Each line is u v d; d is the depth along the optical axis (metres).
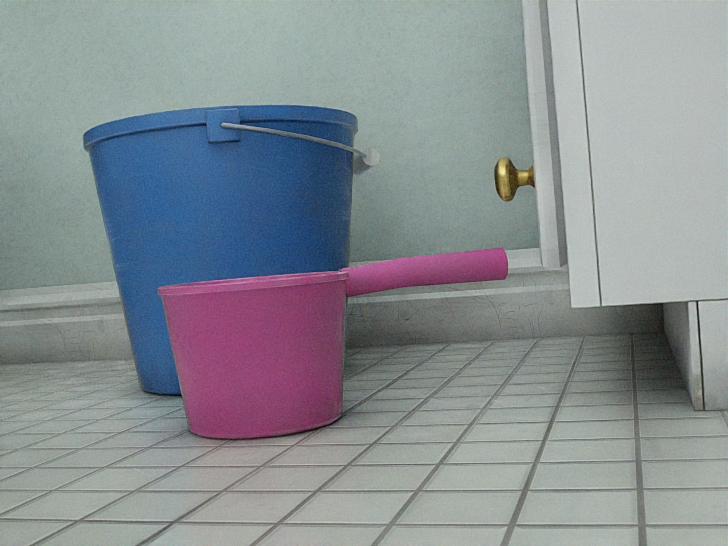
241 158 0.770
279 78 1.137
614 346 0.911
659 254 0.562
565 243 0.607
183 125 0.759
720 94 0.547
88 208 1.225
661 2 0.554
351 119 0.852
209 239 0.776
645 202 0.563
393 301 1.095
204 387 0.594
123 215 0.804
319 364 0.602
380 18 1.096
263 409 0.587
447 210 1.085
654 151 0.560
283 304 0.582
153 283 0.798
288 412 0.591
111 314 1.211
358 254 1.119
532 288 1.049
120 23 1.197
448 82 1.076
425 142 1.088
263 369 0.583
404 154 1.096
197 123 0.757
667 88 0.556
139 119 0.768
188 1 1.167
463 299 1.070
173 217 0.777
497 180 0.629
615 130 0.566
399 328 1.094
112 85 1.205
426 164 1.089
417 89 1.087
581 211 0.574
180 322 0.597
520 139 1.056
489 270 0.671
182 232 0.777
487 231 1.072
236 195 0.773
